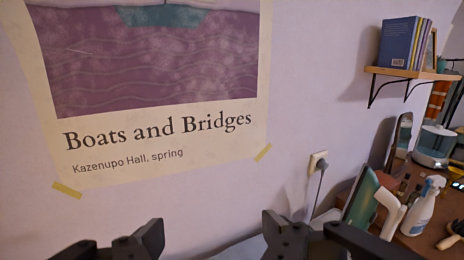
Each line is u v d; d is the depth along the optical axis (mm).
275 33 414
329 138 627
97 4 253
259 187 551
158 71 336
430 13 730
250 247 508
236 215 549
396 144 732
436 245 451
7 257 305
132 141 354
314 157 601
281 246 59
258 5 374
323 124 588
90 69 282
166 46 328
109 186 360
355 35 533
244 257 479
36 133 268
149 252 88
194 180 447
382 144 865
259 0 371
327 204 783
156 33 313
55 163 297
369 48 584
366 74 618
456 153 1726
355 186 463
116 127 333
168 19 313
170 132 383
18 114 248
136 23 292
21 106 247
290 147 553
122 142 346
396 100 801
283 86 472
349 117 645
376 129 779
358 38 543
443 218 550
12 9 212
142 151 370
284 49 438
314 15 443
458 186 697
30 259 324
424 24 457
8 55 223
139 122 350
